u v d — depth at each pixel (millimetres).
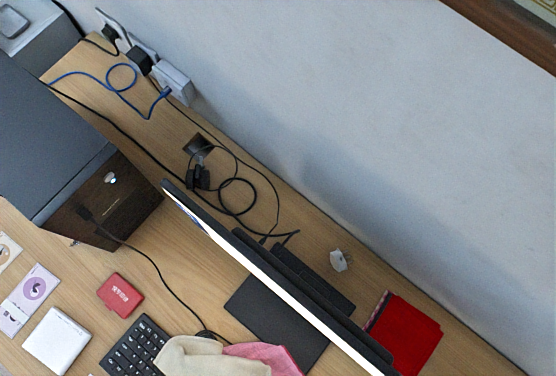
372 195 764
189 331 989
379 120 544
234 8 570
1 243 1035
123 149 1108
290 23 507
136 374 942
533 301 657
